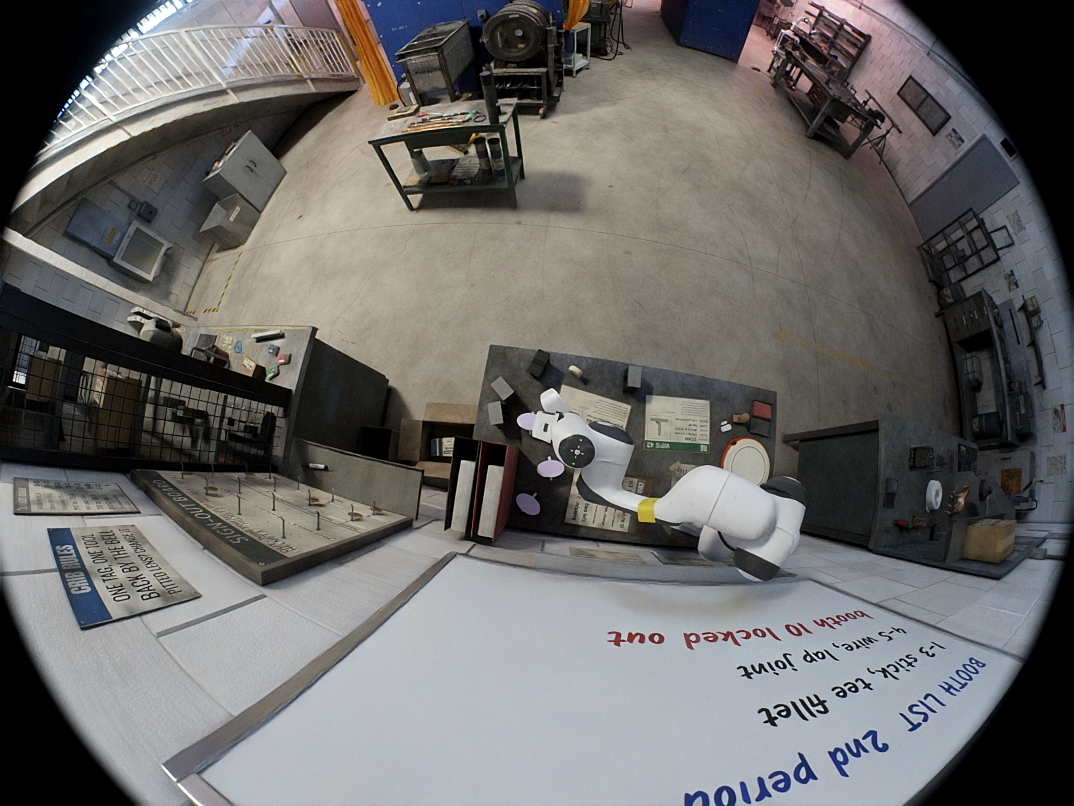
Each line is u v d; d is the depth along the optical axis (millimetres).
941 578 378
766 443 1128
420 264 2230
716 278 2043
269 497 707
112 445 392
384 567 586
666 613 520
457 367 2074
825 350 1890
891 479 887
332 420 1469
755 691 246
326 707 178
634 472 1159
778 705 205
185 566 279
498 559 799
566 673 324
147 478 420
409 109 1544
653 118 2384
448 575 602
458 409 1863
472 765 160
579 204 2218
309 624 312
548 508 1163
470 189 2059
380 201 2400
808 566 807
